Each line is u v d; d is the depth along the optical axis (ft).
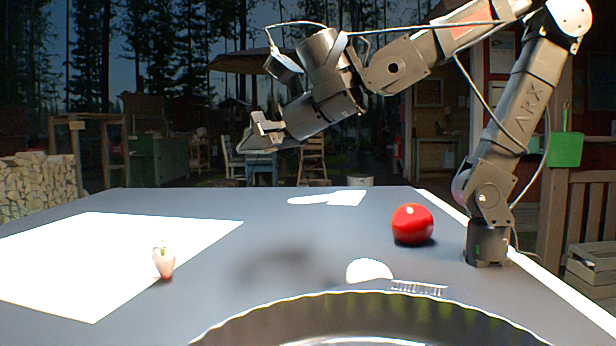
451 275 1.537
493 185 1.503
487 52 11.160
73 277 1.526
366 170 26.816
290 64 1.752
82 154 29.597
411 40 1.511
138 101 20.232
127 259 1.777
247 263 1.745
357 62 1.561
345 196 3.277
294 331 1.042
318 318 1.068
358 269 1.328
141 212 2.813
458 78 21.657
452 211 2.724
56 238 2.095
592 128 11.274
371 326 1.073
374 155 39.516
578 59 10.984
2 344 0.966
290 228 2.341
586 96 11.128
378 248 1.925
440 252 1.828
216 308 1.297
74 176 10.663
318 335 1.062
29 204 8.702
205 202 3.180
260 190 3.740
